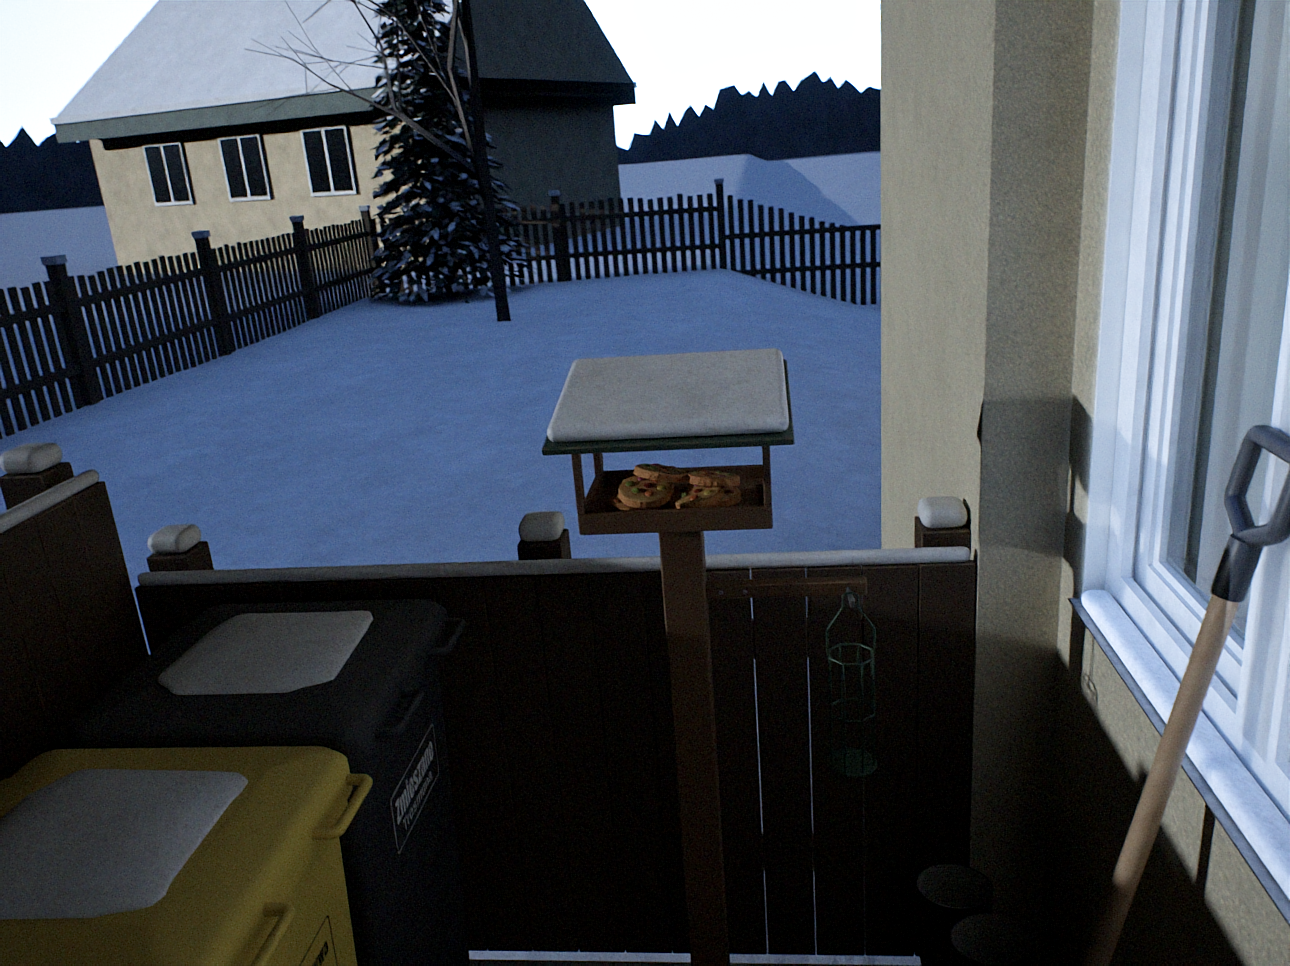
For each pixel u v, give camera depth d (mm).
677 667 1740
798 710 2010
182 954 1101
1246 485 1167
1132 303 1560
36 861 1226
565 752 2092
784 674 1988
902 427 2826
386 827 1679
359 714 1559
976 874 1918
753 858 2131
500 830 2170
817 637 1956
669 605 1705
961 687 1961
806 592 1698
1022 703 1959
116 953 1106
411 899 1795
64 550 1869
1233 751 1275
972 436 1879
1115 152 1524
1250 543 1120
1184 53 1400
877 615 1929
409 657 1750
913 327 2551
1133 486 1611
